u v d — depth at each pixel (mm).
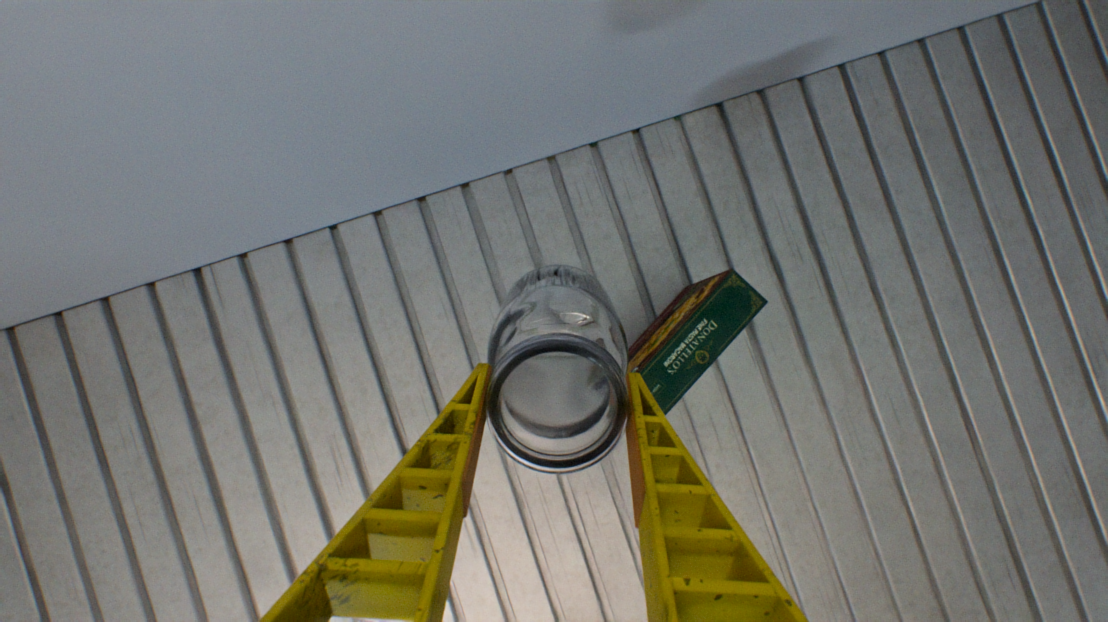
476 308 536
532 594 527
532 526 541
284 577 518
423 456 166
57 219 352
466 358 534
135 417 519
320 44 270
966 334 556
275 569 518
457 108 383
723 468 539
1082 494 562
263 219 464
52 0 199
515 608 525
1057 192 566
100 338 520
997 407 554
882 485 545
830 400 547
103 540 512
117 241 413
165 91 267
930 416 550
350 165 416
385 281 534
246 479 520
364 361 530
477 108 393
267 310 528
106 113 268
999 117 567
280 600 119
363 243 534
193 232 443
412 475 154
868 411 560
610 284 543
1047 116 569
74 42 221
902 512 545
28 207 327
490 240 540
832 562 549
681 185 550
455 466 157
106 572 511
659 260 546
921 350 553
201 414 521
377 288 533
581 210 545
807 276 551
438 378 532
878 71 564
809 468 543
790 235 553
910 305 555
